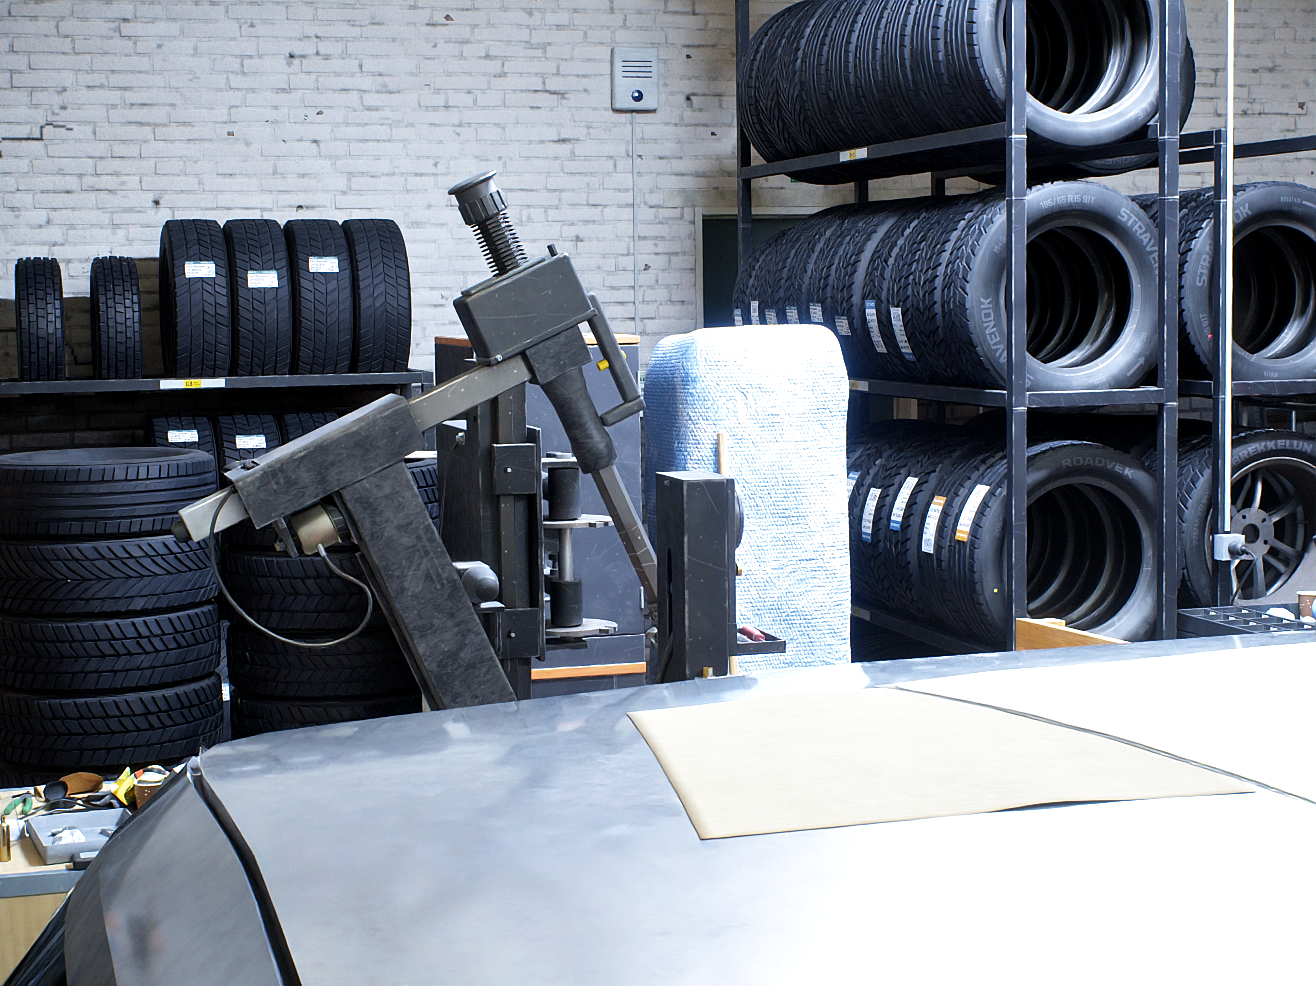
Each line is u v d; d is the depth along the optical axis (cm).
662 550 390.3
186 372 783.5
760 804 156.0
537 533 450.8
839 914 132.4
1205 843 141.7
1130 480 604.4
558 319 400.3
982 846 143.3
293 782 175.6
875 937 128.5
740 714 190.3
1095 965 123.1
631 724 190.4
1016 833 145.6
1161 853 140.1
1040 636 382.7
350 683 613.9
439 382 582.7
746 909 134.2
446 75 859.2
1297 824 145.0
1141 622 608.6
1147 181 945.6
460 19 858.7
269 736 207.8
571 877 142.0
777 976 123.7
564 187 875.3
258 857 151.0
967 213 613.5
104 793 489.0
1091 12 638.1
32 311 764.3
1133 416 715.6
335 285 787.1
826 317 694.0
